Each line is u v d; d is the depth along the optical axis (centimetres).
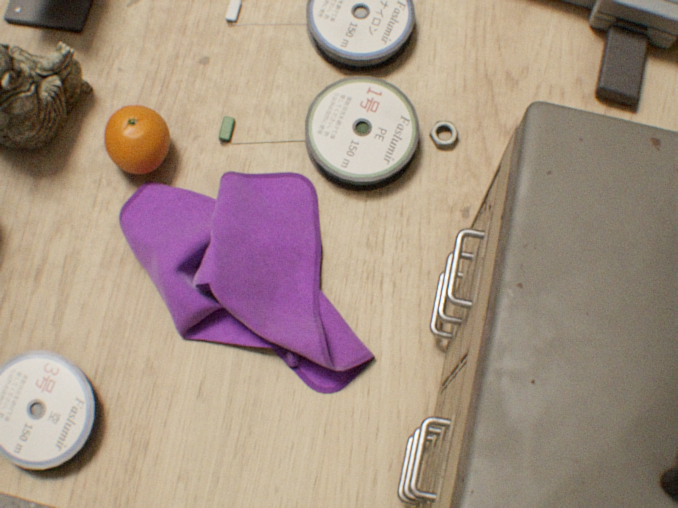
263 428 69.9
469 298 62.1
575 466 45.8
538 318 47.7
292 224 72.7
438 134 75.9
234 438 69.6
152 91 76.6
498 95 76.9
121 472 68.8
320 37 75.6
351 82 74.6
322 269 73.0
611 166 49.8
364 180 72.5
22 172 74.7
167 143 72.4
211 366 71.0
